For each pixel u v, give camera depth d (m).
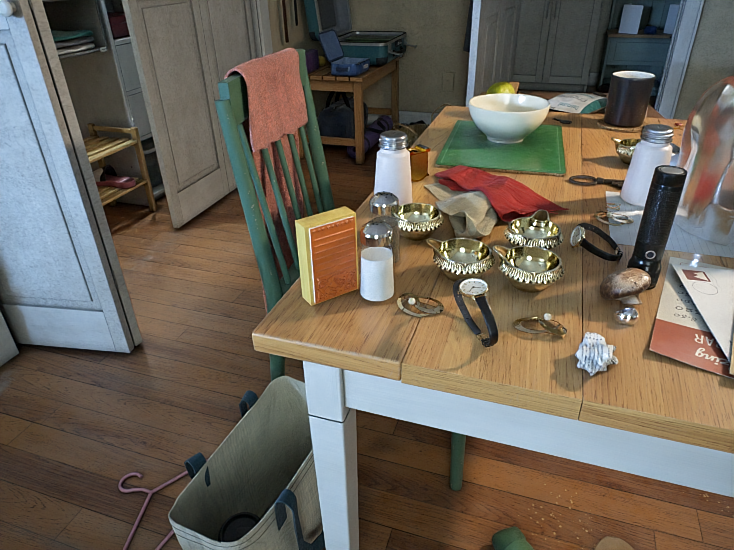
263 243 1.034
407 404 0.567
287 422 1.172
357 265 0.581
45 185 1.398
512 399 0.466
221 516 1.041
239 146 0.948
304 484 0.950
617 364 0.479
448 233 0.708
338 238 0.546
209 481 0.972
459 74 3.522
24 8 1.177
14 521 1.184
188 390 1.531
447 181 0.839
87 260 1.498
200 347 1.699
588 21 4.306
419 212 0.718
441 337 0.518
